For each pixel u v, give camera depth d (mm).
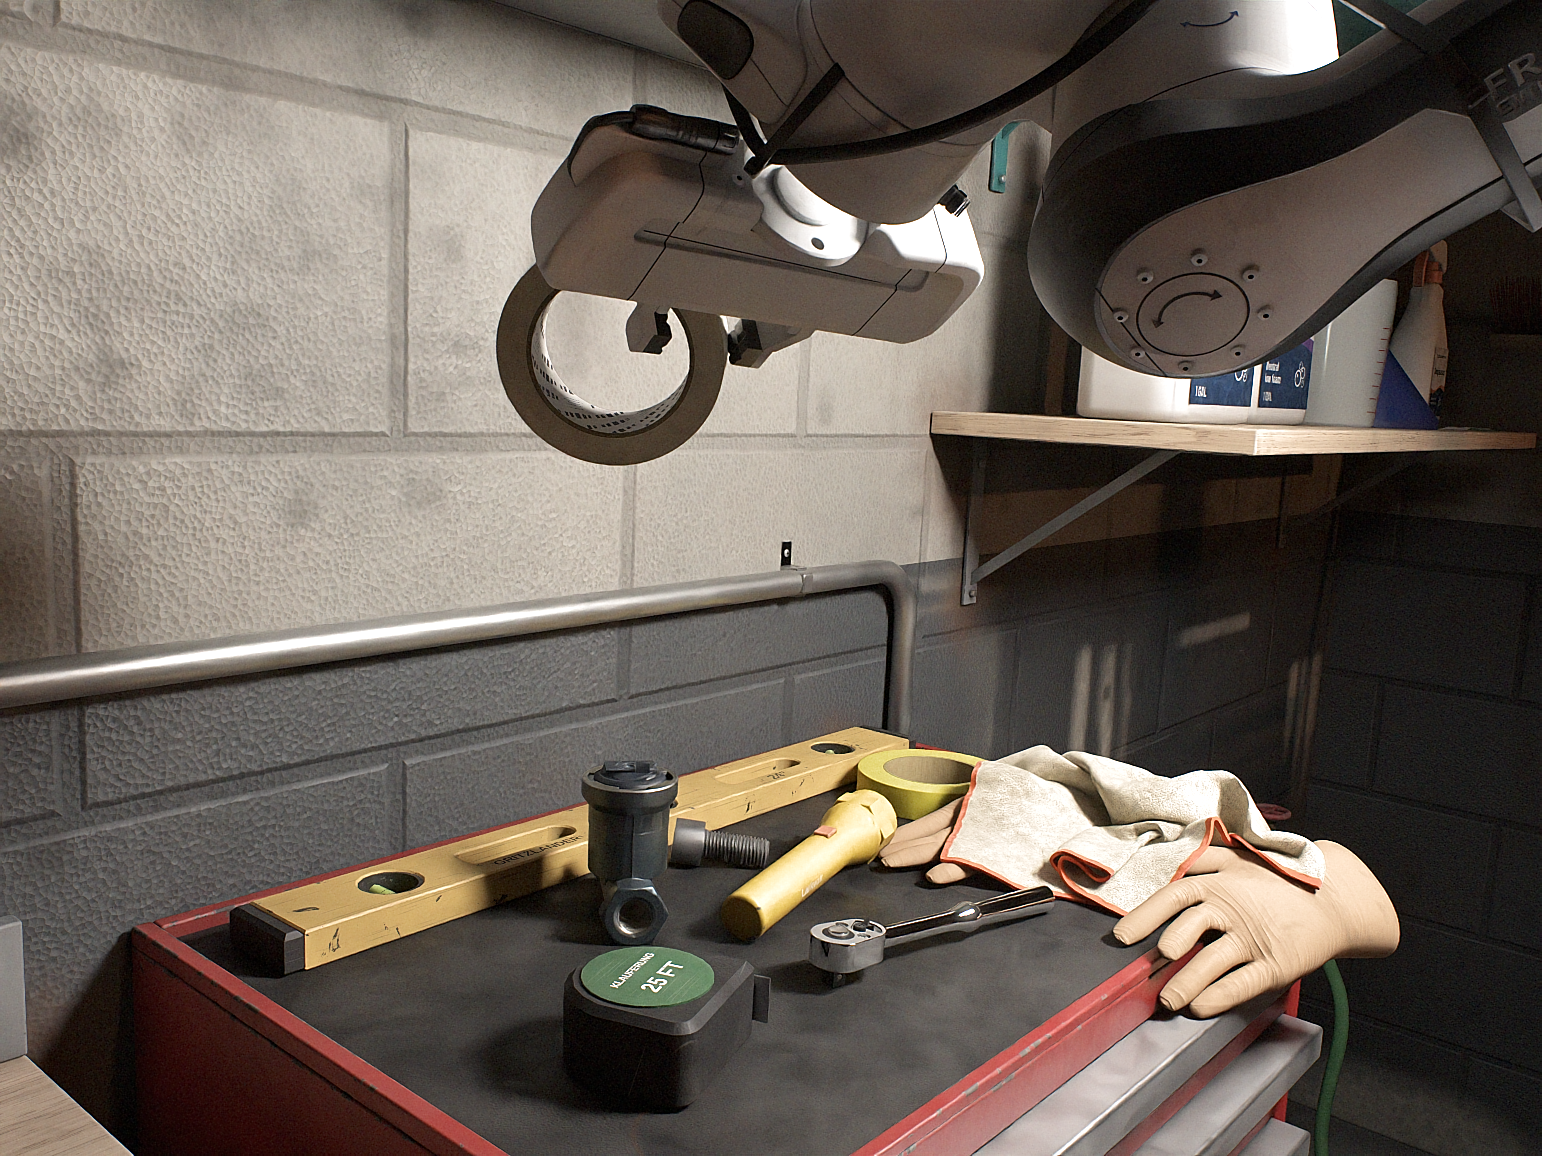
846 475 1194
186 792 757
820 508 1171
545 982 709
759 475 1102
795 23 477
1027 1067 654
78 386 682
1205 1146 792
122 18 675
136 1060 748
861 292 592
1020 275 1376
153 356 710
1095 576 1602
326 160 770
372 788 852
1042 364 1435
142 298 701
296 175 757
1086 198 397
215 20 711
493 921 785
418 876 791
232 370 744
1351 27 1311
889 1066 638
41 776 695
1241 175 375
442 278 841
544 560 937
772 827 976
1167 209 383
